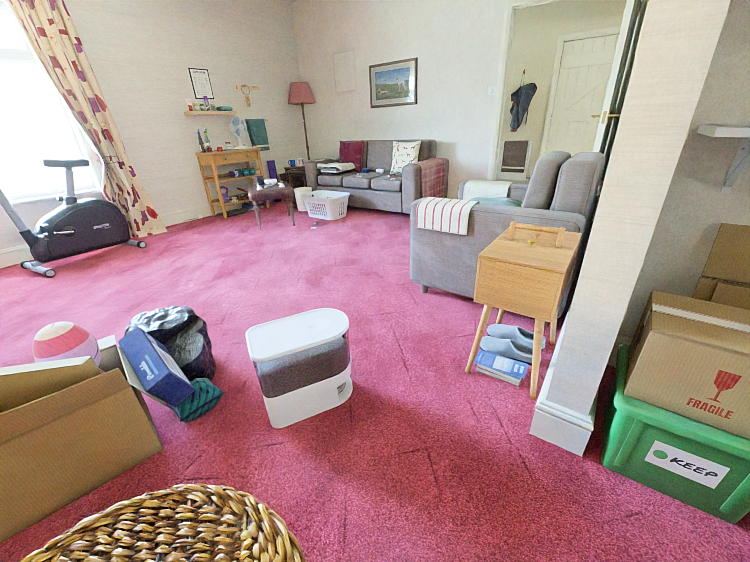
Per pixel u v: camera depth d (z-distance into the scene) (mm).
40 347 922
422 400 1257
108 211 2980
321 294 2098
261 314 1901
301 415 1183
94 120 3013
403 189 3486
